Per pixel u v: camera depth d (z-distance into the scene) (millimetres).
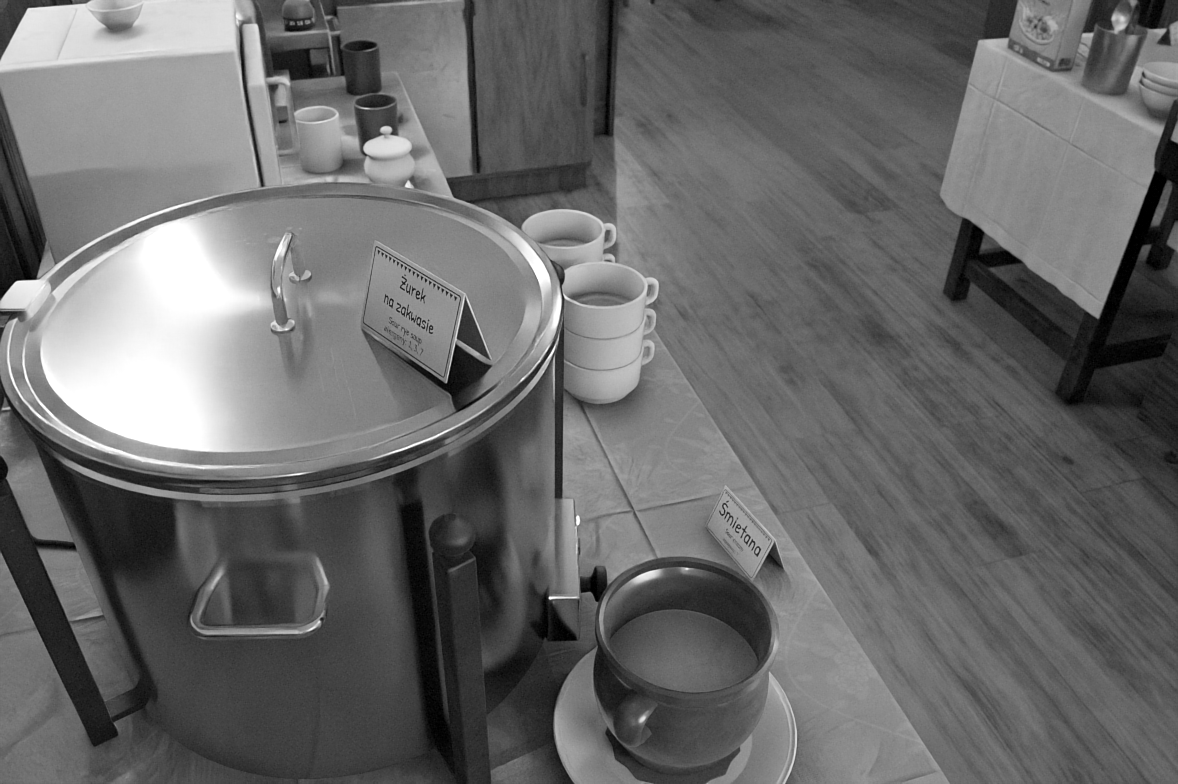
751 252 3164
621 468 1155
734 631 851
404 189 907
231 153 1332
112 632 783
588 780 813
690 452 1181
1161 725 1772
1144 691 1833
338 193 909
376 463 612
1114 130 2186
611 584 808
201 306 747
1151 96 2124
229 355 697
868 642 1918
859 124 4071
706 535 1071
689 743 756
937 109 4240
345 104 2054
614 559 1039
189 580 655
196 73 1259
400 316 696
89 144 1268
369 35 2945
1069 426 2480
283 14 2164
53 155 1262
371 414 650
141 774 824
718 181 3586
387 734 775
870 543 2135
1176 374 2235
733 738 768
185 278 780
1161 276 3116
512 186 3432
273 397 660
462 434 651
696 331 2787
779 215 3380
